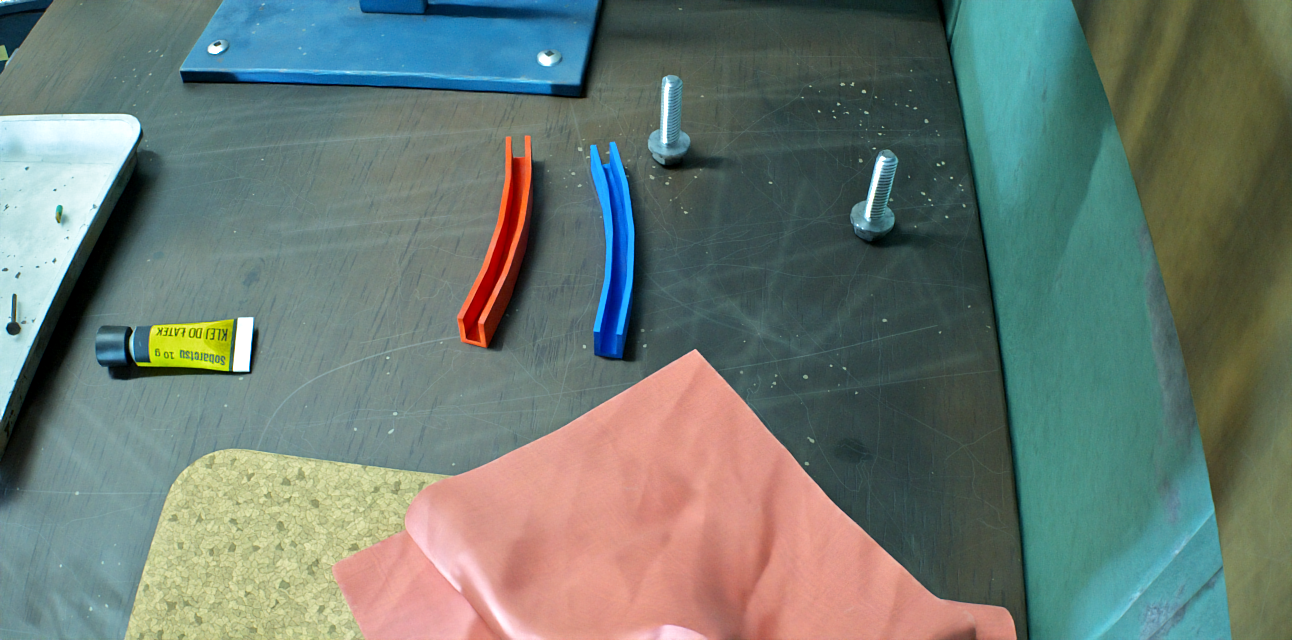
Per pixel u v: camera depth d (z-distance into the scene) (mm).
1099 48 312
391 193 509
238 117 546
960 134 549
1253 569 189
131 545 382
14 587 362
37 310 455
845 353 454
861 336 460
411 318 460
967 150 557
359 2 585
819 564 380
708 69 576
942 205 514
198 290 467
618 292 469
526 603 340
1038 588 378
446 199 507
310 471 405
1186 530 261
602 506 390
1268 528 185
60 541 379
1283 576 174
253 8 596
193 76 562
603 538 380
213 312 459
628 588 343
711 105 556
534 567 363
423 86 559
